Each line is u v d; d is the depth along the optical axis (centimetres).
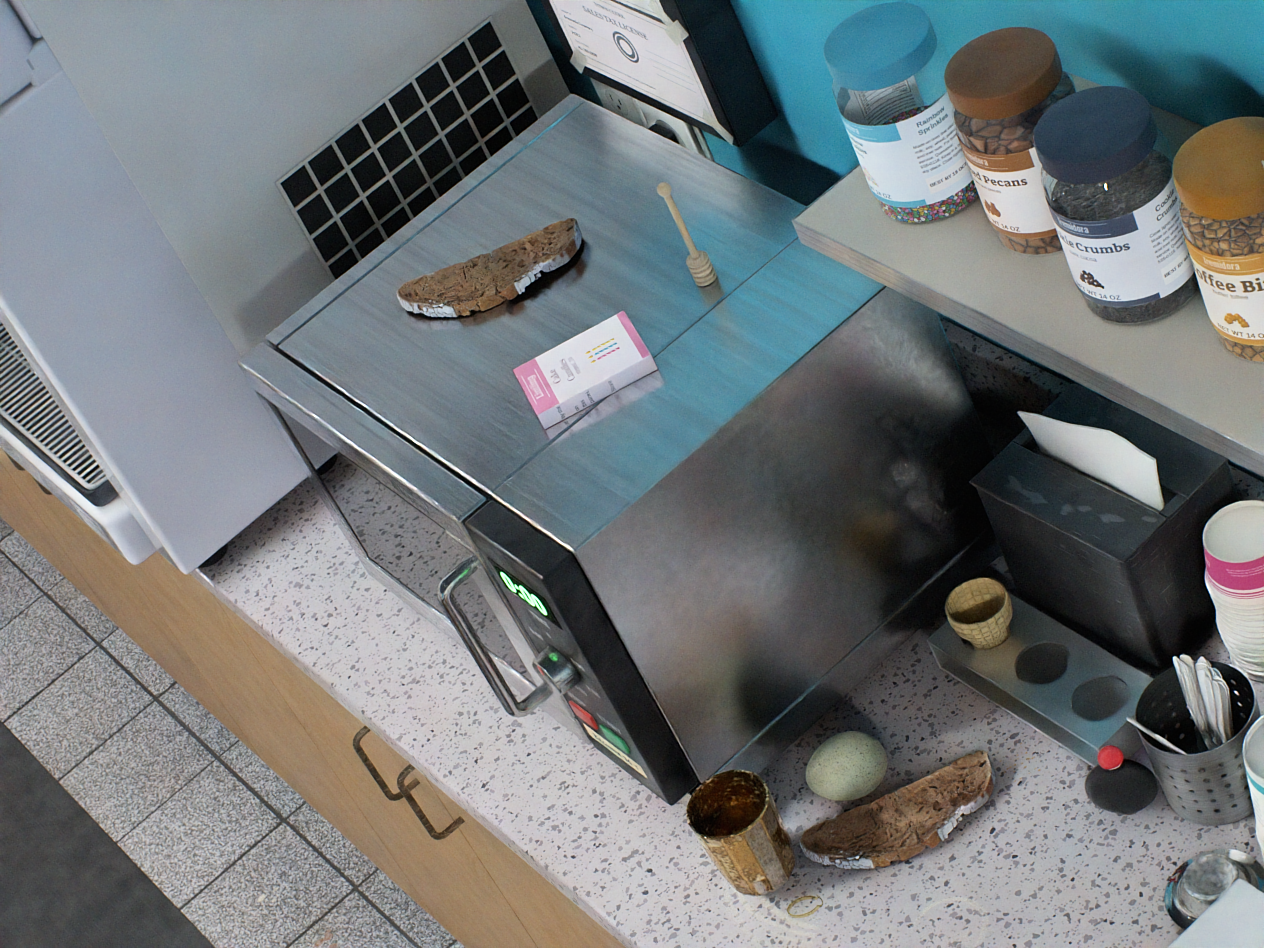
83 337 278.6
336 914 388.1
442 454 242.2
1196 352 193.4
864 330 237.1
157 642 404.4
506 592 239.6
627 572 231.5
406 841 335.8
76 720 438.1
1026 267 206.3
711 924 242.1
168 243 280.3
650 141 264.1
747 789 241.1
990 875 234.8
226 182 281.5
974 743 245.7
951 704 249.9
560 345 243.9
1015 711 246.2
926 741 247.9
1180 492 236.8
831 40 209.1
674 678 239.5
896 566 250.8
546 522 230.9
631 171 261.8
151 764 424.3
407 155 293.2
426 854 329.6
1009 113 197.7
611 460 233.4
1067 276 204.0
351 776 335.3
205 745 423.2
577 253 255.7
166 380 286.3
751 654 244.0
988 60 200.3
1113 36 212.4
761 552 239.9
